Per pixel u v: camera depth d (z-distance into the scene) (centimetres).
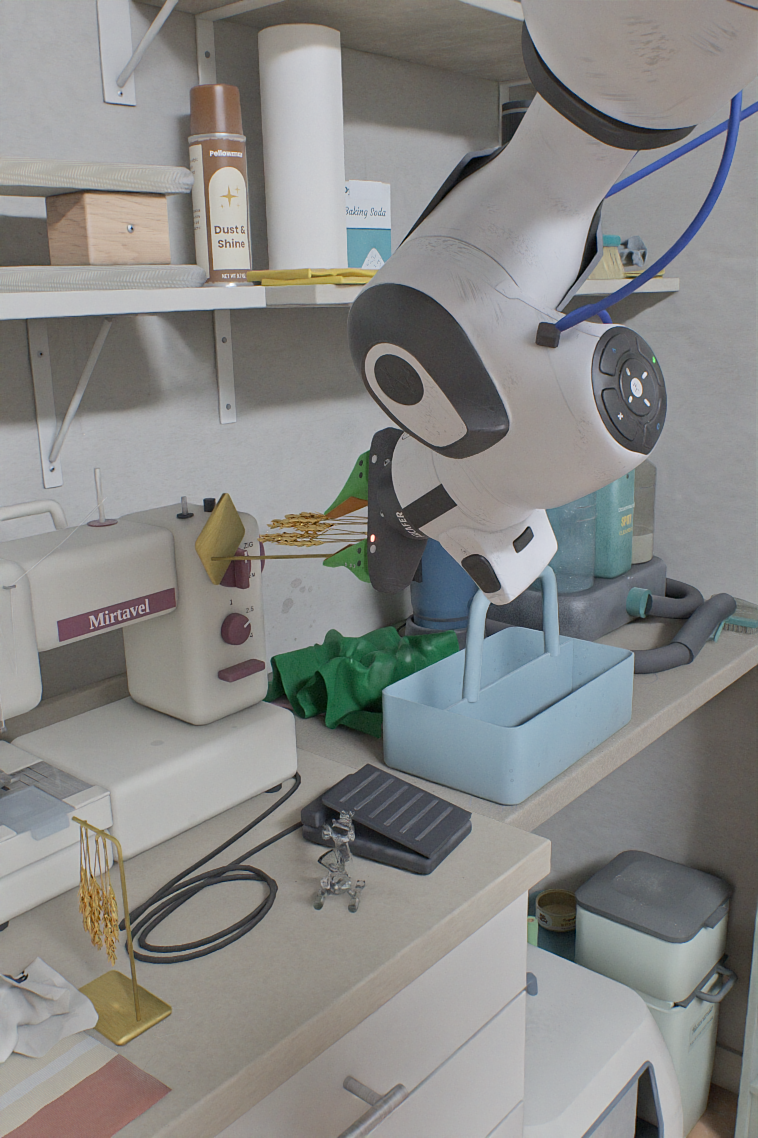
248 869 85.7
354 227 128.2
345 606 149.5
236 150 110.0
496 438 57.2
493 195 58.8
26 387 106.1
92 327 110.9
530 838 91.5
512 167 58.6
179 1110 61.5
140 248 95.7
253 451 131.4
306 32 111.4
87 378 101.7
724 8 35.0
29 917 81.6
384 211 131.2
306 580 142.4
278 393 133.1
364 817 88.0
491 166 59.6
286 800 99.7
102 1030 68.0
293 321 133.2
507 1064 95.8
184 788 90.9
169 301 91.5
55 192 92.3
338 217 118.6
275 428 133.7
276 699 129.3
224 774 94.3
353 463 146.1
